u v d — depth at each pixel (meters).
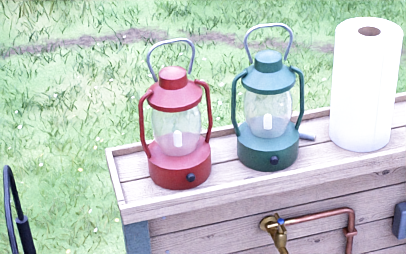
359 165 1.307
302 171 1.278
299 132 1.384
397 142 1.367
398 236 1.652
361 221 1.641
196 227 1.516
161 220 1.474
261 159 1.290
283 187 1.285
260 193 1.278
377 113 1.296
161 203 1.228
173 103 1.182
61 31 5.745
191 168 1.248
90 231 3.747
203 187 1.276
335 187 1.558
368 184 1.581
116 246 3.620
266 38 5.517
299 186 1.295
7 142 4.425
